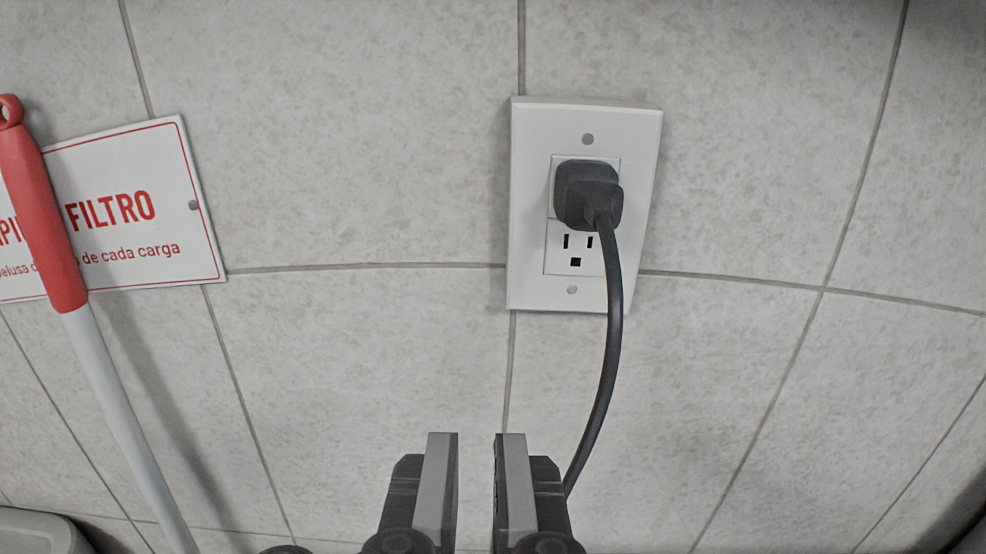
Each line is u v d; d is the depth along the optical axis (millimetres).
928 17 139
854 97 182
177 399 423
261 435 438
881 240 229
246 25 220
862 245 235
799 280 263
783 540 436
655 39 195
